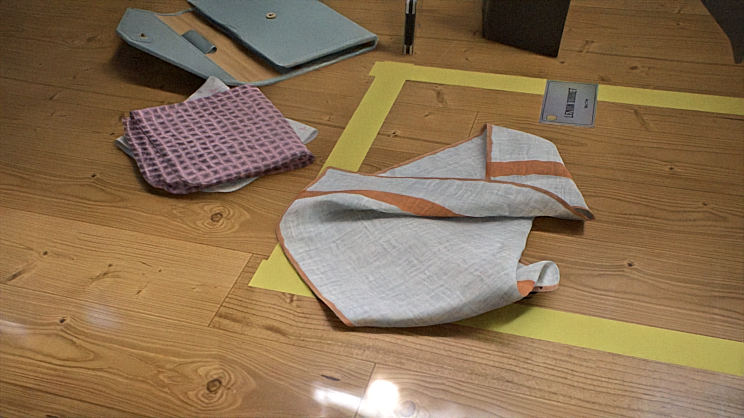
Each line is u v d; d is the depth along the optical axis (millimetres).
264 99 581
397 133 573
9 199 532
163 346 426
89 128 595
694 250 465
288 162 533
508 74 629
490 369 404
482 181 491
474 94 609
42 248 492
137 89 637
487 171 514
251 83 625
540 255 468
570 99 593
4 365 420
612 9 704
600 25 683
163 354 421
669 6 702
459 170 534
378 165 545
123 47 692
